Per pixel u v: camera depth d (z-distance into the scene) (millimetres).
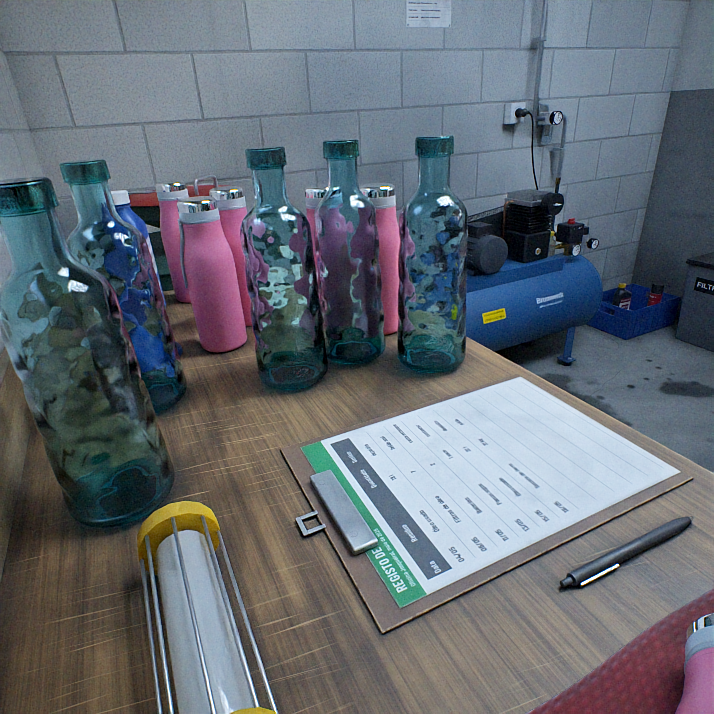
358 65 1841
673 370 2346
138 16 1497
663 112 2643
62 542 417
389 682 300
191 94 1638
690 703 236
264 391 627
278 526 419
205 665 257
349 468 477
